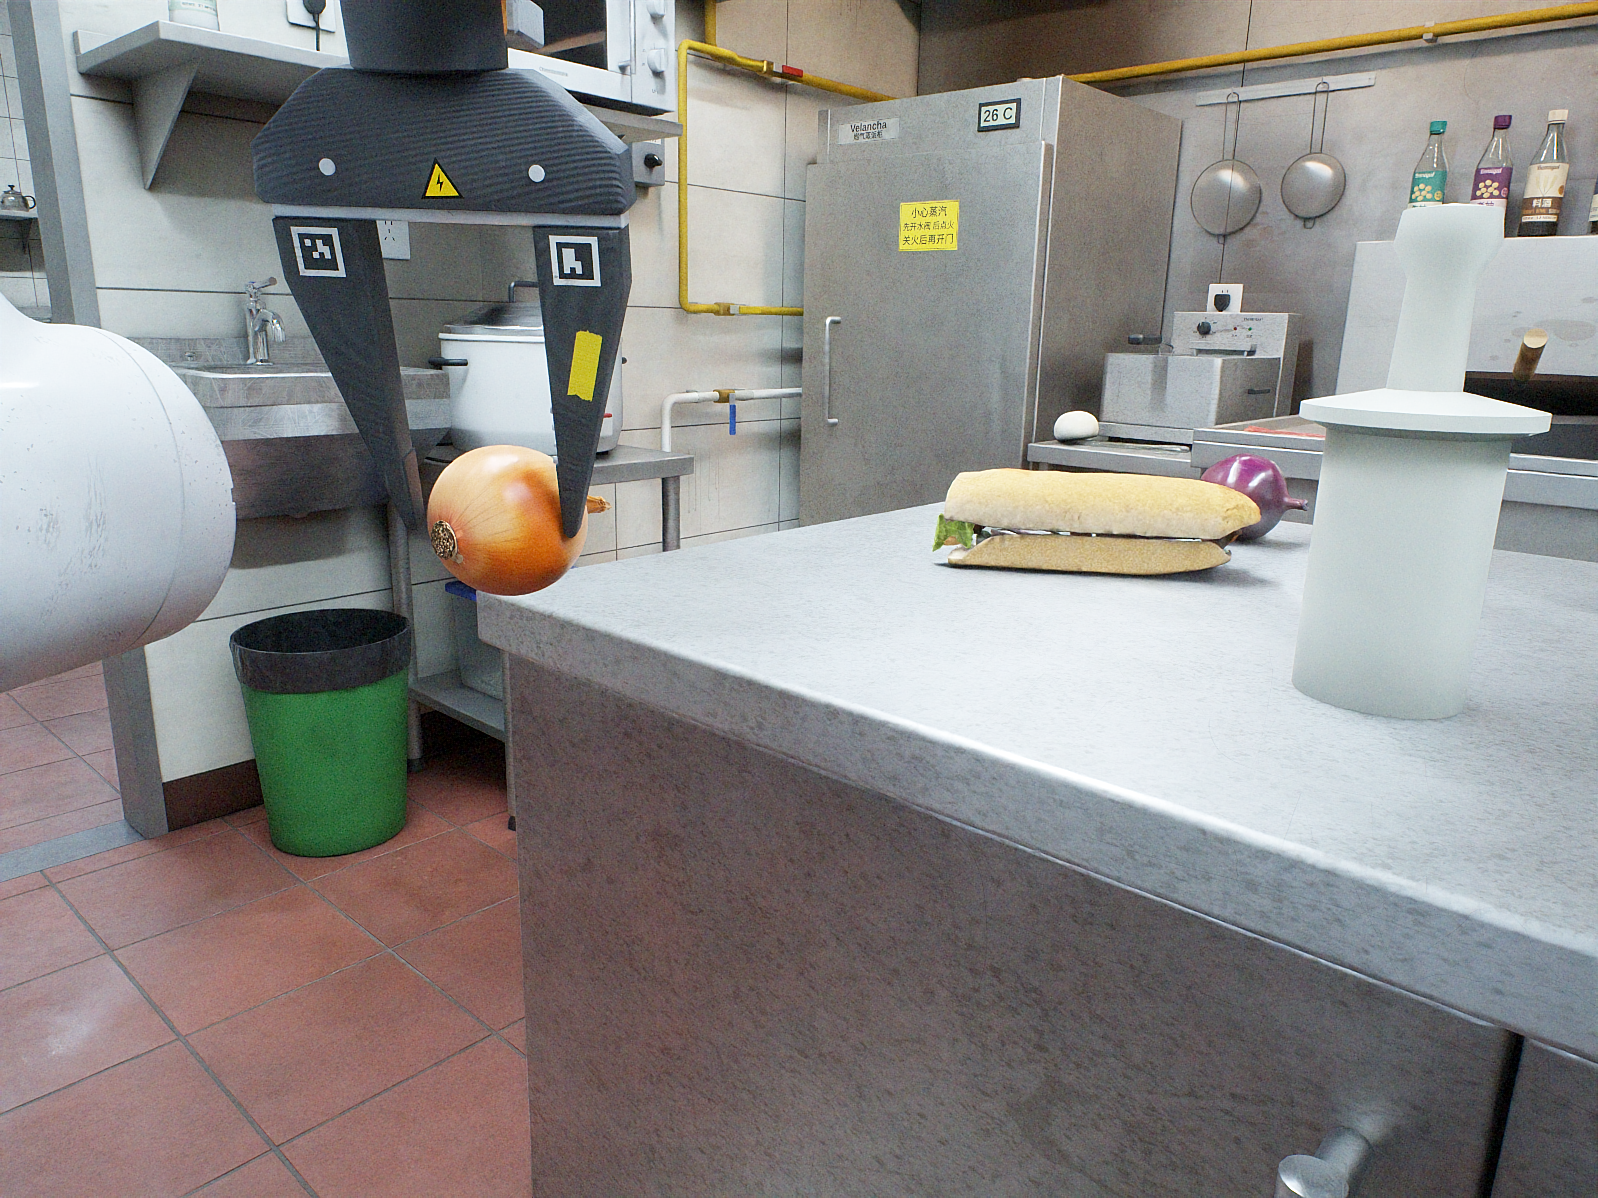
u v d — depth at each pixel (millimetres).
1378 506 497
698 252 2783
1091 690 540
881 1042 563
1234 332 2620
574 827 724
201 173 1912
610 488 2710
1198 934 433
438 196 397
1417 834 393
